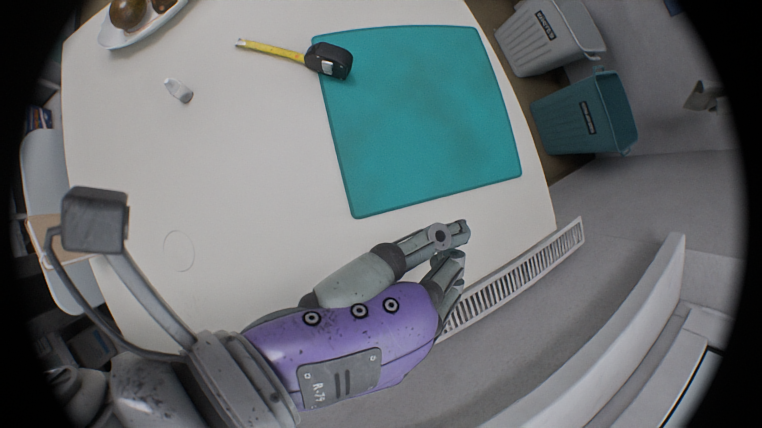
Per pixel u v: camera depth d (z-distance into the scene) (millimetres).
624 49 700
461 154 370
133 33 239
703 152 495
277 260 338
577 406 228
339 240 352
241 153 318
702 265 242
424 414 334
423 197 364
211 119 304
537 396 237
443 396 357
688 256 278
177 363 76
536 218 410
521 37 983
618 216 573
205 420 61
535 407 223
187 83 289
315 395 102
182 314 314
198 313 319
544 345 355
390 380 133
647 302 245
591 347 254
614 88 830
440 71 355
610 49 779
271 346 97
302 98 327
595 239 550
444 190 369
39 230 139
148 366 59
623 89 782
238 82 307
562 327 367
